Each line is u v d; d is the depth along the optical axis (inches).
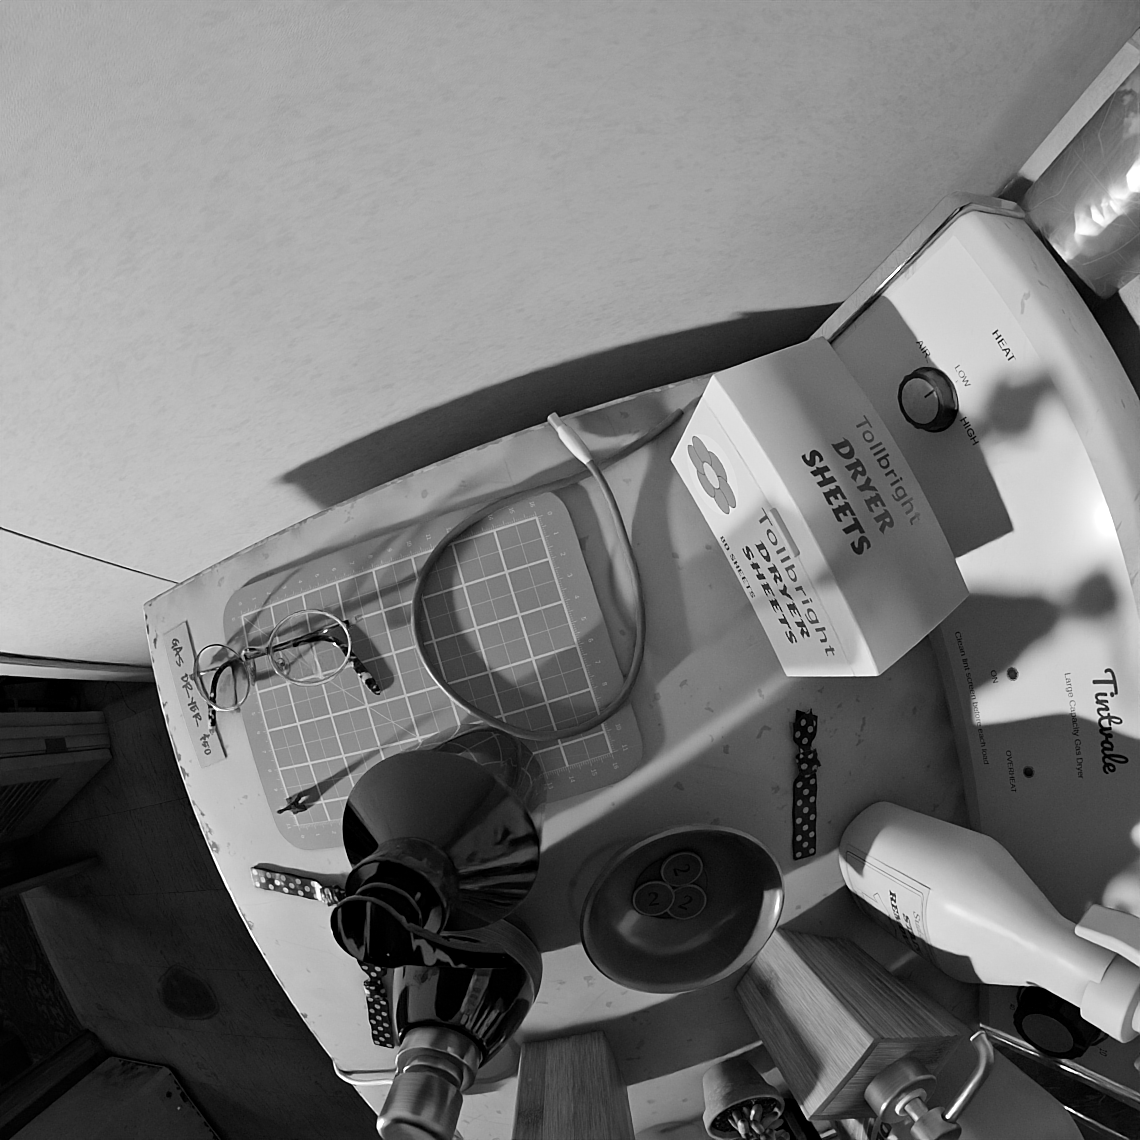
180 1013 36.12
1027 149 6.30
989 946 4.60
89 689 45.26
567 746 10.73
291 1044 36.74
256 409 10.31
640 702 11.02
